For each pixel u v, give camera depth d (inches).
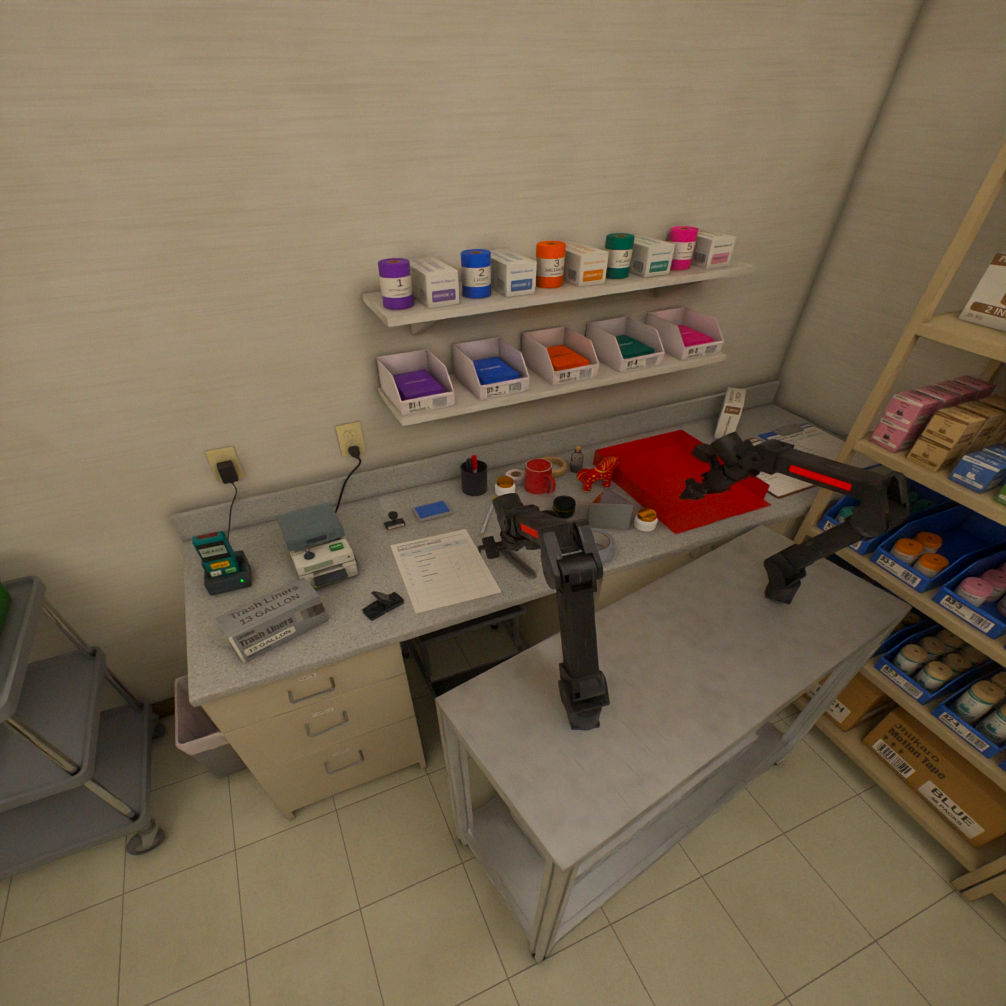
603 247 60.07
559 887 36.56
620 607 51.50
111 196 41.70
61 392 48.83
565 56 47.29
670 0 47.63
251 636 46.84
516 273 50.21
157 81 38.73
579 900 57.06
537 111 49.15
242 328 51.23
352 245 50.33
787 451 45.73
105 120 38.96
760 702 43.30
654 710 42.89
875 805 69.43
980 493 48.85
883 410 72.00
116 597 64.74
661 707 43.09
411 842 66.77
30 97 36.88
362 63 42.41
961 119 56.24
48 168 39.40
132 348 48.78
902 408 52.56
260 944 58.90
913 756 64.32
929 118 58.57
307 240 48.67
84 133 38.97
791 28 52.96
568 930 55.36
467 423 68.21
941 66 56.42
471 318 59.45
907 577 57.08
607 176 55.28
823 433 77.89
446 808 69.90
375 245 51.08
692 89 53.06
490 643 90.82
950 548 61.57
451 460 68.84
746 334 76.81
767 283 72.33
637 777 38.72
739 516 63.50
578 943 58.61
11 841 60.65
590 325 64.57
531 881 58.49
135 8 36.17
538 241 56.84
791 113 58.50
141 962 57.79
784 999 54.78
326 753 60.73
